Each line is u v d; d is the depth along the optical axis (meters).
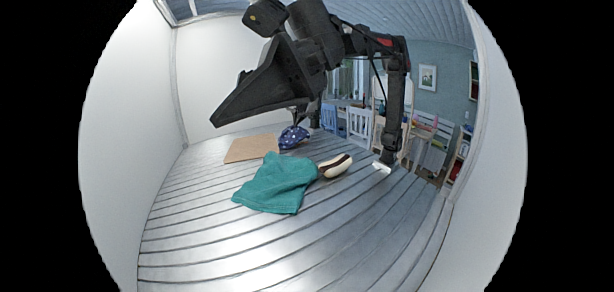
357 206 0.333
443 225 0.207
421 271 0.137
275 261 0.221
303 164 0.471
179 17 0.532
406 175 0.445
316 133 0.860
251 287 0.161
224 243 0.238
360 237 0.262
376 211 0.309
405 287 0.123
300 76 0.092
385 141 0.431
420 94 1.756
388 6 0.748
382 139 0.439
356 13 1.155
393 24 1.156
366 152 0.605
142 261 0.098
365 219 0.292
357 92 2.830
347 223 0.302
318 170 0.461
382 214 0.297
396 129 0.382
